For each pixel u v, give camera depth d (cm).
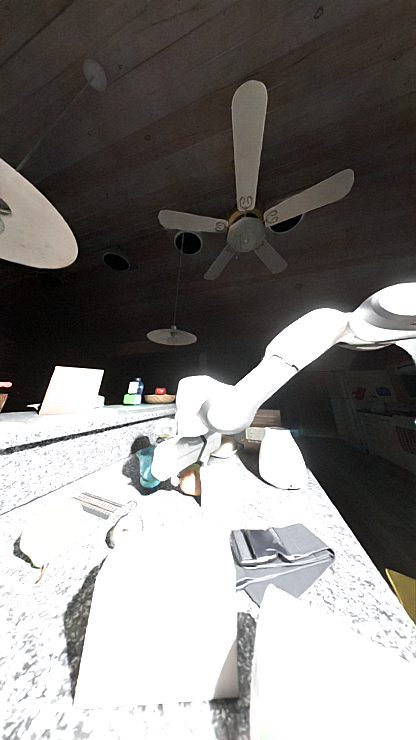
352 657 10.9
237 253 261.7
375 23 83.6
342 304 303.8
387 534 115.4
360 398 302.2
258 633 12.2
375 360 335.8
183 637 13.6
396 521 127.6
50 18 73.8
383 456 261.7
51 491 40.0
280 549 23.1
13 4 70.0
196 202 187.9
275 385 30.3
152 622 13.8
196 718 11.9
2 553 23.9
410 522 126.7
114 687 12.6
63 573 21.4
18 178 39.7
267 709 10.0
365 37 87.5
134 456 61.8
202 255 270.6
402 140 142.6
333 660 10.8
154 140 124.0
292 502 36.2
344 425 327.3
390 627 16.7
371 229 218.4
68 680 13.4
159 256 280.9
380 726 8.8
